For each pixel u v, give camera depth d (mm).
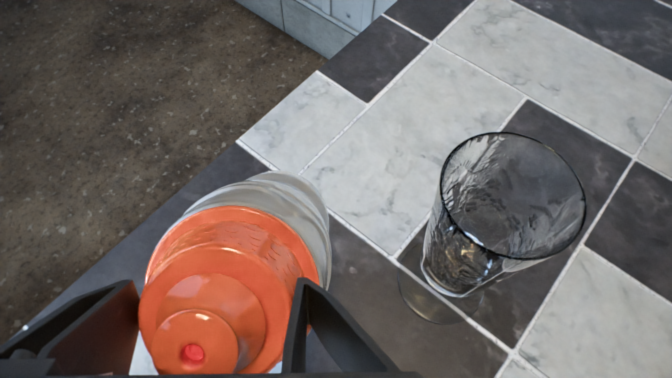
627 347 354
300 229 163
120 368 125
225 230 140
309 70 1442
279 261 138
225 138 1316
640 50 506
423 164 435
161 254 155
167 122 1344
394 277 381
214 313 111
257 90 1403
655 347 354
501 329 361
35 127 1336
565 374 344
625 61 498
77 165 1273
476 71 491
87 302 122
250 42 1502
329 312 120
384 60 499
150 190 1234
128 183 1245
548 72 491
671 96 475
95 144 1307
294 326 103
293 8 1391
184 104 1377
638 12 536
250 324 123
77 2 1596
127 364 129
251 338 123
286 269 139
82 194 1228
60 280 1113
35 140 1313
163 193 1230
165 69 1445
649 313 366
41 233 1173
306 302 132
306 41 1474
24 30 1530
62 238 1167
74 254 1146
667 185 423
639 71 491
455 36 517
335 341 123
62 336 100
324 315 124
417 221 406
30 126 1338
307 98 473
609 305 370
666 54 504
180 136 1320
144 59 1465
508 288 377
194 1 1598
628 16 533
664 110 466
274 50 1484
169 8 1581
